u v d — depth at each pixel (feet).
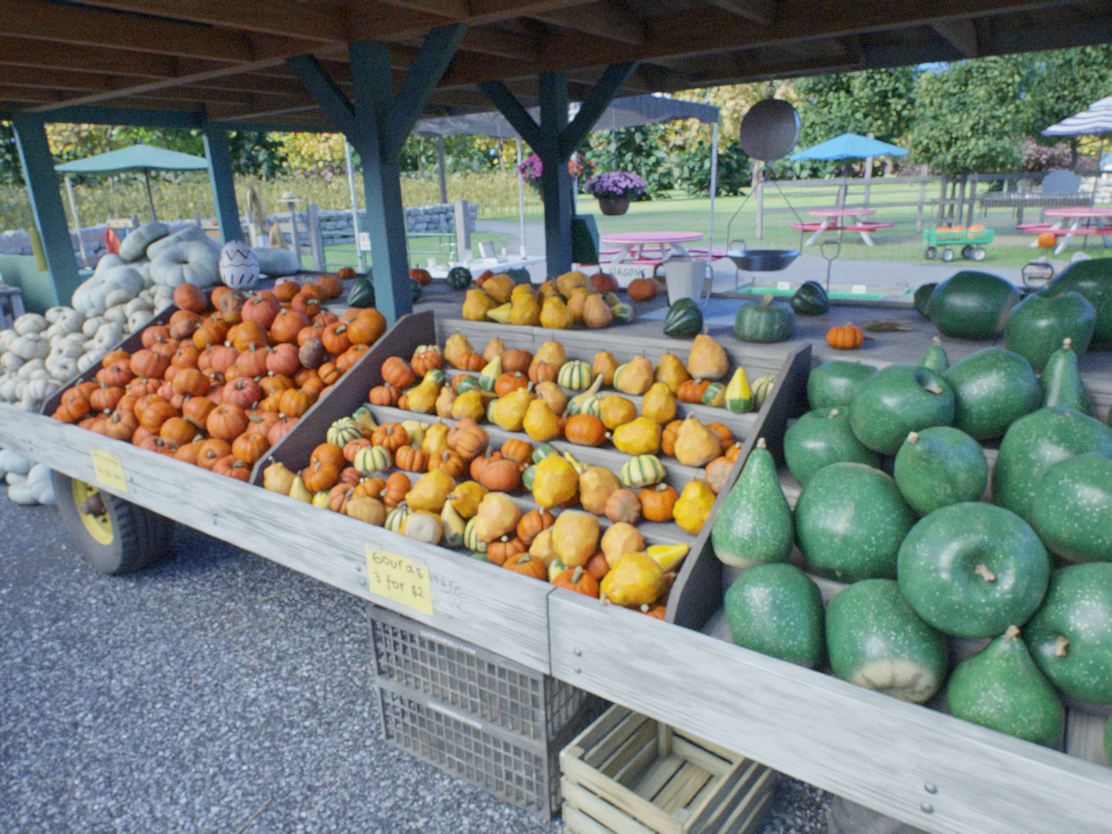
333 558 5.840
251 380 7.604
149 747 7.393
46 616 9.808
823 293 7.765
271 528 6.263
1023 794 3.215
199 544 11.652
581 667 4.571
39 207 12.311
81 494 10.853
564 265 10.645
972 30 9.207
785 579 4.023
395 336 7.643
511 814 6.444
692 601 4.441
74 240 36.318
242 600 10.016
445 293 10.597
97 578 10.747
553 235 10.525
